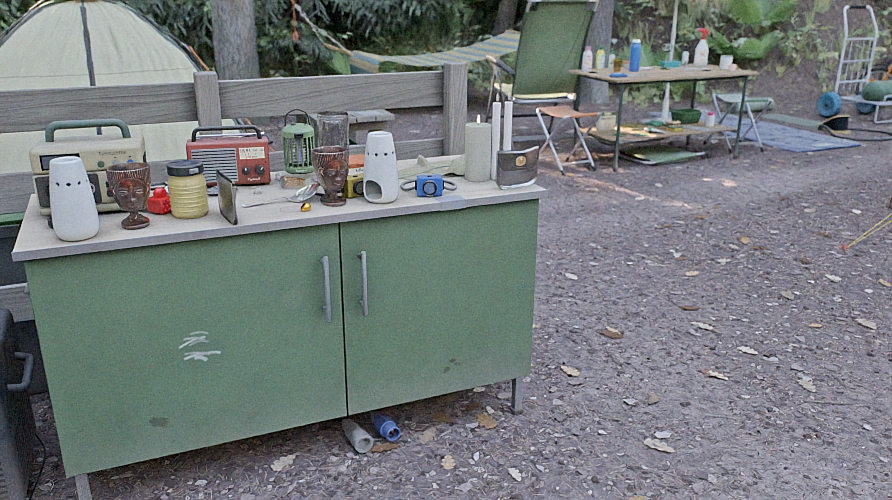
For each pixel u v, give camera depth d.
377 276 1.895
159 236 1.630
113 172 1.620
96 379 1.693
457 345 2.061
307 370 1.900
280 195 1.933
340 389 1.956
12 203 2.031
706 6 8.757
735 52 8.115
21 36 3.897
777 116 7.162
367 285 1.892
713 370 2.488
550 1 5.027
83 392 1.690
